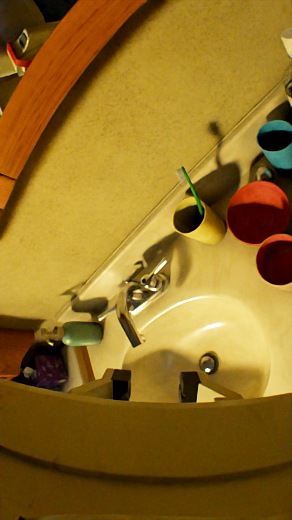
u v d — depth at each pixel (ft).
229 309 1.625
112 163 1.203
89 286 1.972
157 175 1.371
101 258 1.828
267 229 1.253
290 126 0.959
